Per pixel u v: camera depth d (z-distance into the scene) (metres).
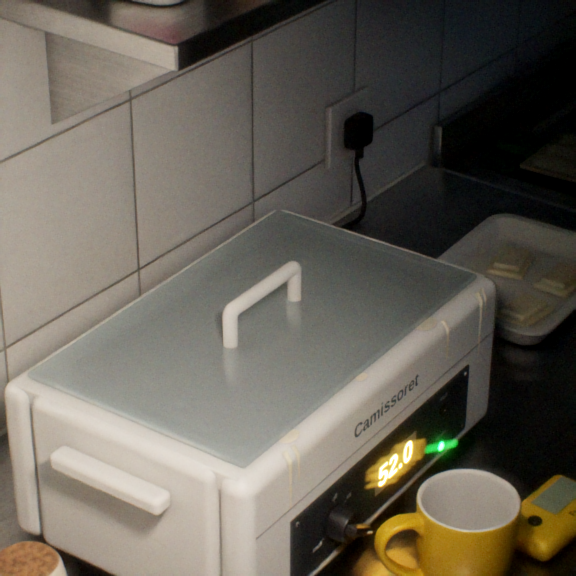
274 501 1.371
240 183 1.908
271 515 1.374
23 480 1.499
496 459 1.658
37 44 1.566
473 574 1.415
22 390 1.455
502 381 1.780
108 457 1.412
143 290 1.822
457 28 2.202
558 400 1.749
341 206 2.104
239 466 1.355
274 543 1.393
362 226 2.081
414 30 2.114
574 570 1.512
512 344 1.843
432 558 1.423
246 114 1.875
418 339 1.526
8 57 1.541
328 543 1.474
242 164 1.899
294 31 1.900
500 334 1.844
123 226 1.758
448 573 1.420
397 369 1.494
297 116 1.960
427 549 1.423
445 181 2.189
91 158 1.681
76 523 1.479
